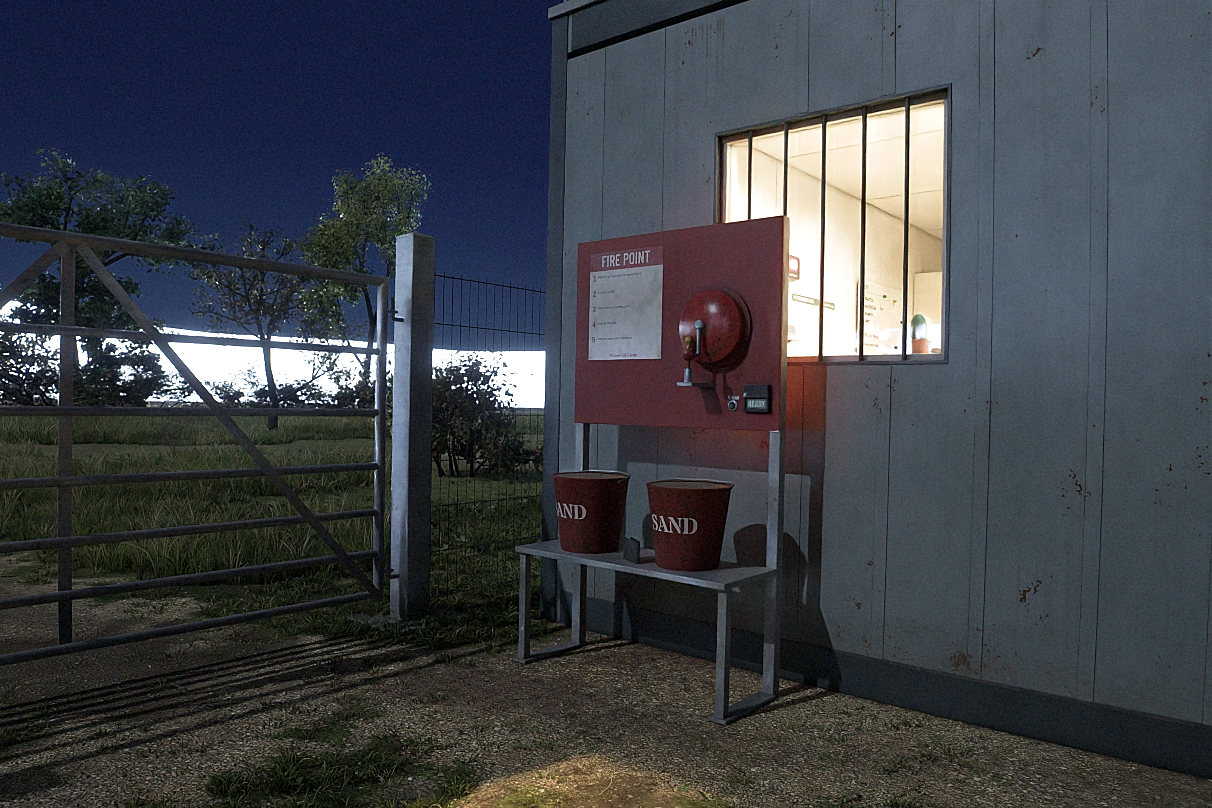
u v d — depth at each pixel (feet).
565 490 9.472
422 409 11.633
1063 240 7.619
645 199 10.767
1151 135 7.148
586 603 11.369
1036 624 7.751
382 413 11.282
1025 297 7.836
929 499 8.418
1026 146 7.824
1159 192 7.113
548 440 11.829
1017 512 7.873
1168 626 7.053
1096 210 7.432
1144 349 7.194
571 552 9.541
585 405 10.490
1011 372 7.917
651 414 9.827
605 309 10.280
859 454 8.902
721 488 8.563
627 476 9.618
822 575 9.166
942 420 8.339
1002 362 7.970
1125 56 7.270
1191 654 6.937
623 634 10.952
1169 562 7.057
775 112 9.560
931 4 8.397
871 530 8.810
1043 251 7.732
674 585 10.444
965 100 8.188
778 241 8.765
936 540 8.368
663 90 10.578
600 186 11.248
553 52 11.813
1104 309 7.393
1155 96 7.123
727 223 9.168
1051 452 7.684
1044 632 7.705
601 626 11.196
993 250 8.024
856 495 8.920
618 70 11.067
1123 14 7.274
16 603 8.025
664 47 10.570
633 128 10.899
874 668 8.762
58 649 8.326
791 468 9.409
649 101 10.732
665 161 10.565
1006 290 7.947
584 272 10.512
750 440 9.760
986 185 8.056
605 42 11.291
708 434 10.134
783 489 8.867
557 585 11.732
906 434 8.575
